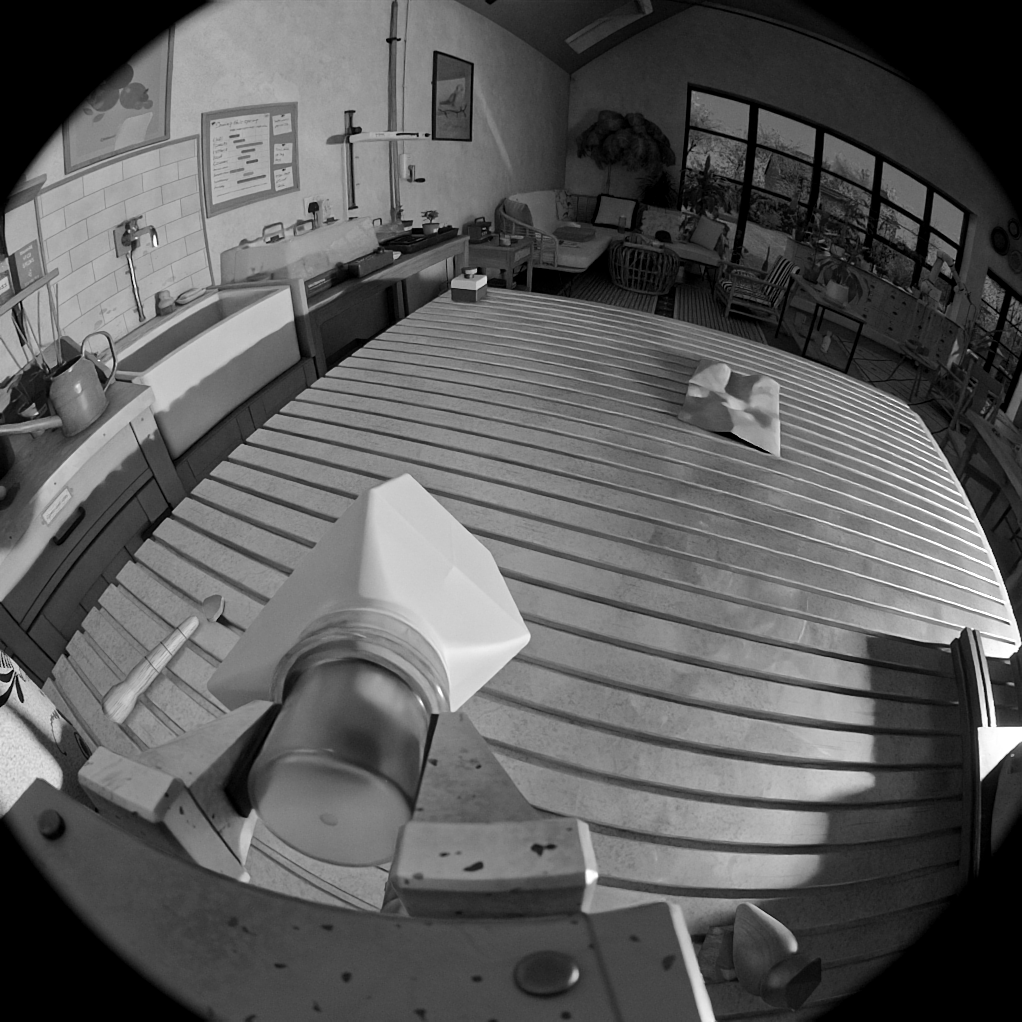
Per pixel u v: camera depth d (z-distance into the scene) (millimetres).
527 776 309
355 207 1729
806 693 347
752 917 170
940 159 2042
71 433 535
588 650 392
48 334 645
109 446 606
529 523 503
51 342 667
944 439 1742
